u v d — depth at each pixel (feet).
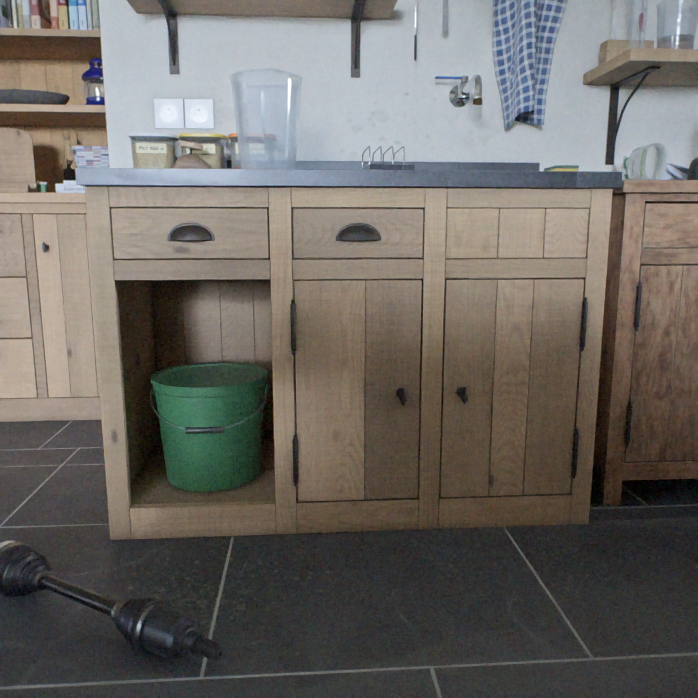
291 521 5.206
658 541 5.105
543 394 5.168
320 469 5.144
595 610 4.184
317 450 5.114
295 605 4.239
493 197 4.855
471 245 4.915
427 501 5.262
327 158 6.386
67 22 7.755
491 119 6.434
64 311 8.071
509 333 5.056
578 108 6.477
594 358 5.145
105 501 5.850
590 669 3.624
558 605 4.243
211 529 5.169
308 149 6.357
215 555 4.886
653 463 5.722
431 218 4.849
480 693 3.437
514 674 3.584
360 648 3.805
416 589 4.427
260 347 6.589
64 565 4.741
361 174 4.683
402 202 4.812
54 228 7.881
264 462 6.081
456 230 4.886
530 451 5.249
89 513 5.604
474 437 5.191
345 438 5.113
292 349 4.914
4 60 8.718
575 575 4.605
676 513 5.607
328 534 5.221
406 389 5.077
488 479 5.267
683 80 6.243
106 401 4.919
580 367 5.150
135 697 3.408
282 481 5.139
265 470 5.881
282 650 3.787
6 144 8.035
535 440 5.234
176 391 5.199
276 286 4.856
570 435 5.249
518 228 4.918
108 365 4.871
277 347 4.941
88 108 7.864
